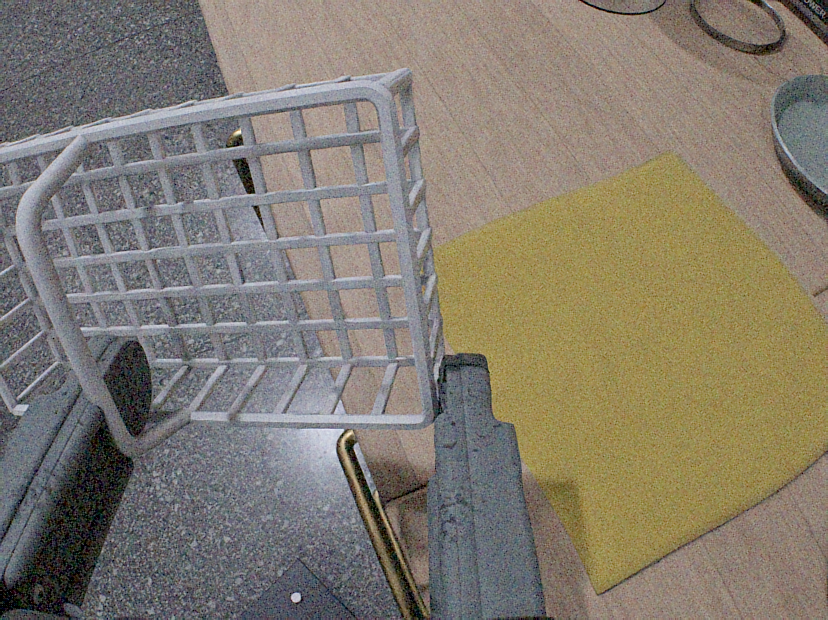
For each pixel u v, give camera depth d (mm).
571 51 319
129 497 1064
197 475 1084
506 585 91
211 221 1346
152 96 1550
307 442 1110
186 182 1402
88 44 1684
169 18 1714
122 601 975
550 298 248
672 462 215
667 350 236
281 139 293
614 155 284
